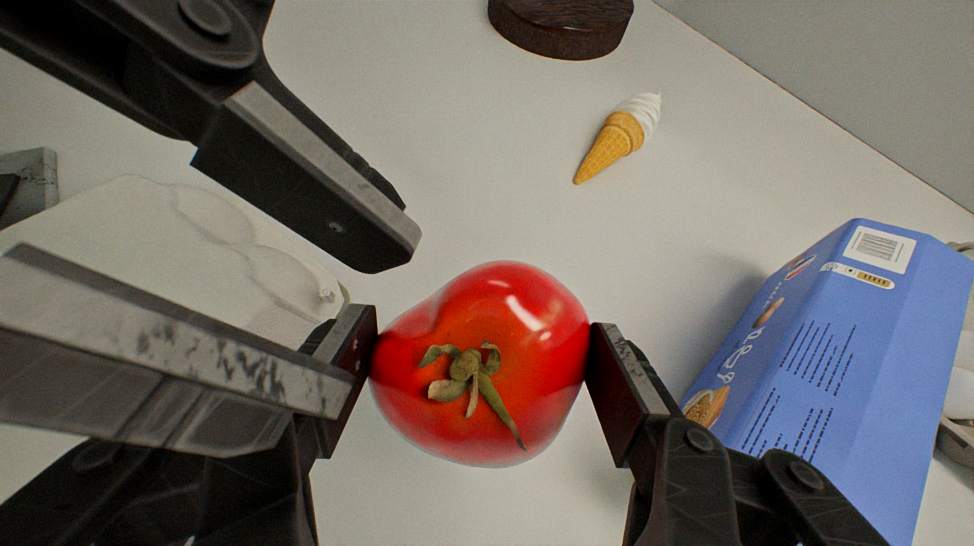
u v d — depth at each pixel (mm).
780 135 466
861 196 419
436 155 368
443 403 86
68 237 164
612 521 219
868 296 197
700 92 498
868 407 157
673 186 388
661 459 61
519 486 223
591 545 211
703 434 64
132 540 51
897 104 440
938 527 241
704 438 64
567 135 412
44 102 339
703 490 56
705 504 54
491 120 409
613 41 503
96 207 174
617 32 493
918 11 396
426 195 338
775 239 365
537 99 442
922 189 441
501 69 467
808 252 273
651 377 87
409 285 286
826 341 182
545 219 341
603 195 367
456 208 334
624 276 317
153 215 176
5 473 119
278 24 457
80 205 174
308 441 65
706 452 61
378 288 281
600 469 233
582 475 230
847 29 449
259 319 161
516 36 491
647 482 70
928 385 166
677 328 296
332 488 210
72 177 300
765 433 156
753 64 552
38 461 122
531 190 358
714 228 362
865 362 171
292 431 56
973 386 237
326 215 58
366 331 91
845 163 451
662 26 594
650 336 289
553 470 230
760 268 342
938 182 440
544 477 227
